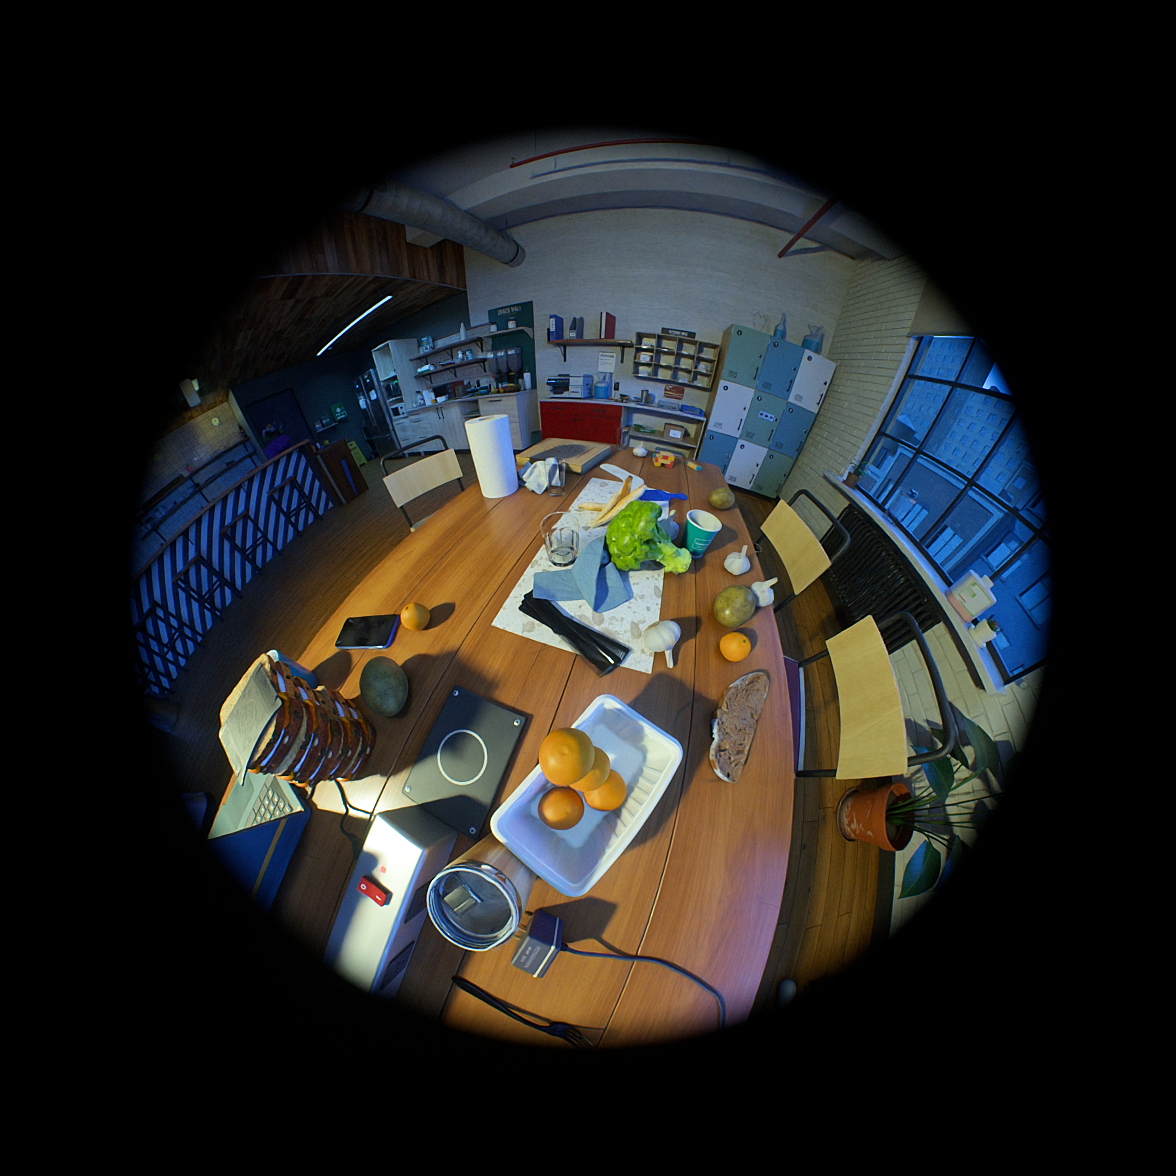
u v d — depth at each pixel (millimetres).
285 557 1527
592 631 357
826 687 940
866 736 266
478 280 1432
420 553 477
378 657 254
